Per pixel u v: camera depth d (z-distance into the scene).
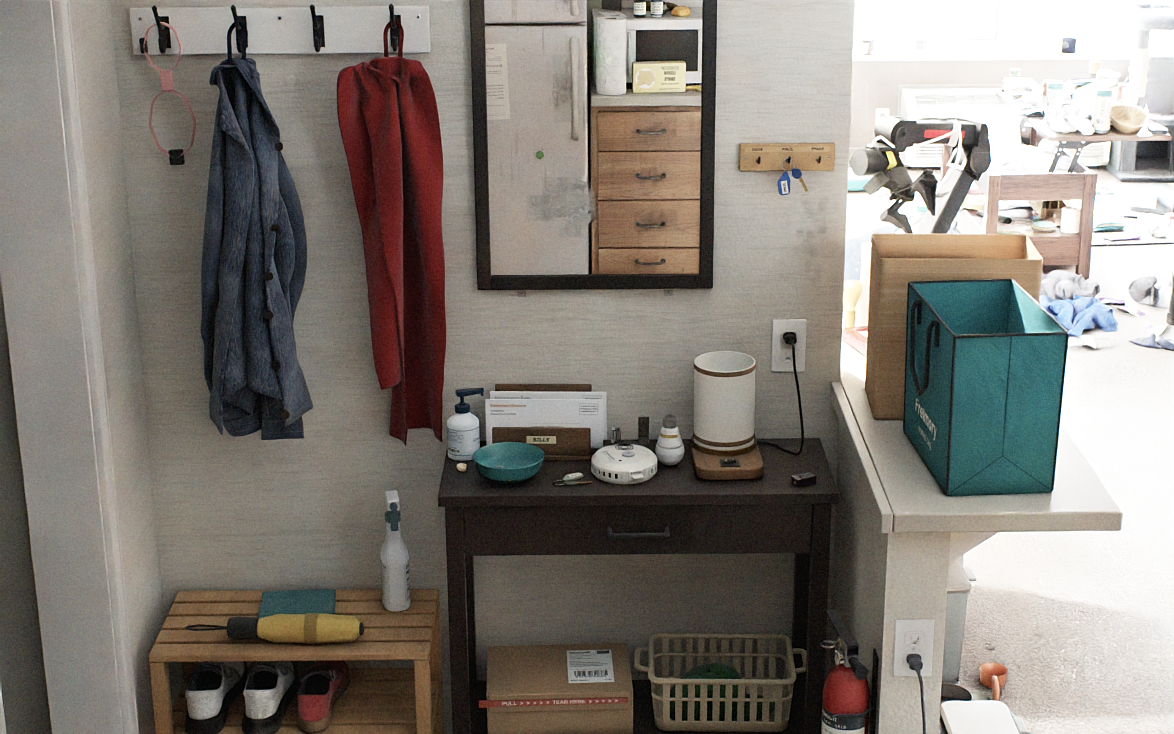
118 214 3.651
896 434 3.563
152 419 3.874
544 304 3.799
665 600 4.015
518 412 3.785
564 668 3.878
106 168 3.562
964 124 4.252
